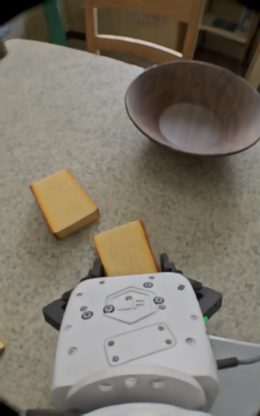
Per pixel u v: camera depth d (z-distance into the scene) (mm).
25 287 252
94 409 88
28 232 281
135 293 156
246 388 199
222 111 348
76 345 111
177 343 109
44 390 206
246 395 196
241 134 302
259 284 255
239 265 265
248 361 116
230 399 195
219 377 205
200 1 449
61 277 258
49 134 352
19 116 372
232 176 320
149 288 160
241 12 1353
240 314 241
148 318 128
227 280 258
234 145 284
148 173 321
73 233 281
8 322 234
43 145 342
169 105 362
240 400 194
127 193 306
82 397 85
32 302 245
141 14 1271
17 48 486
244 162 331
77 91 399
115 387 84
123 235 251
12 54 473
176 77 348
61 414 61
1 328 231
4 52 456
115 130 355
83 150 338
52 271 261
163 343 109
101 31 1566
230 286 255
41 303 245
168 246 275
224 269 263
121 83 408
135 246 245
